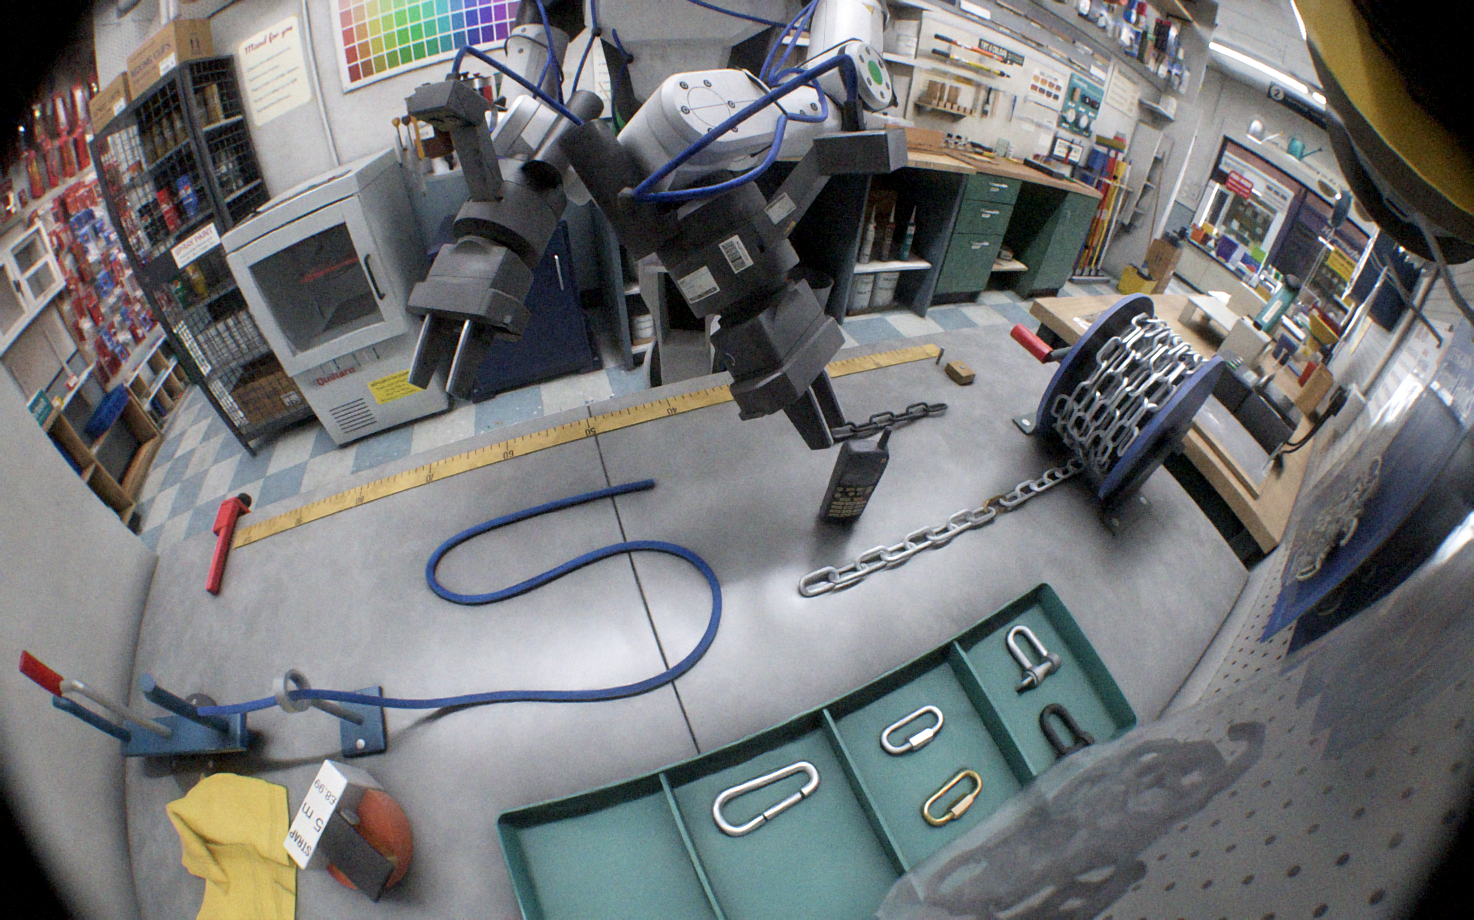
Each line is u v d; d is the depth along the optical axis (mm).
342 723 271
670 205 269
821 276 2197
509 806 263
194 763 186
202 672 258
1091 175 2568
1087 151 2535
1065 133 2360
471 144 257
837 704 325
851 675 350
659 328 805
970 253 2253
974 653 356
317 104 954
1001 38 1708
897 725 312
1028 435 551
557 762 291
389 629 341
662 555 416
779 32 481
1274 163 2422
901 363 633
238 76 625
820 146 205
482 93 966
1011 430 555
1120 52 1794
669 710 326
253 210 814
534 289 1541
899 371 620
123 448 1246
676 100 215
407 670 320
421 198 1505
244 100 721
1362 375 418
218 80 564
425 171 1070
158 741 161
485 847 239
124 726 145
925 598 396
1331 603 76
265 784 214
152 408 1554
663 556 415
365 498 431
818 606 390
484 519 428
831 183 1918
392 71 1034
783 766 292
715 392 565
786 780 290
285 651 303
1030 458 523
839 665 355
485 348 339
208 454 1511
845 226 1948
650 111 223
